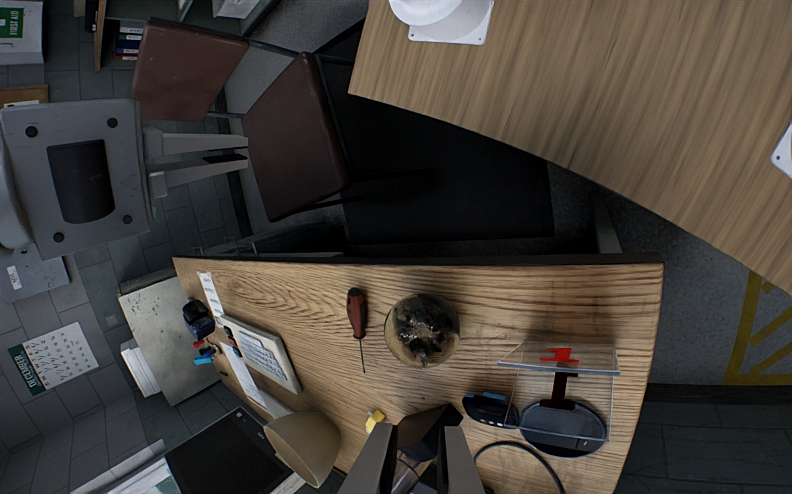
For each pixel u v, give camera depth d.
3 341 0.702
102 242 0.127
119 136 0.117
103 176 0.112
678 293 0.708
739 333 0.600
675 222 0.278
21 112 0.069
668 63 0.233
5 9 0.543
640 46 0.245
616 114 0.287
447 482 0.068
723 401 0.592
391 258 0.360
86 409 0.992
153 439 0.884
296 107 0.712
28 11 0.640
